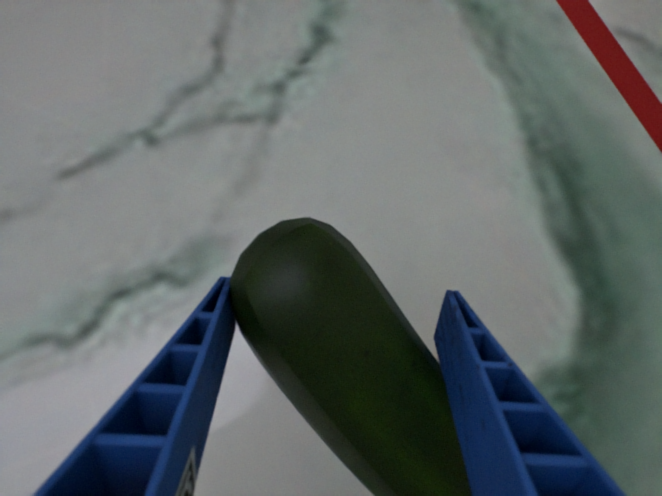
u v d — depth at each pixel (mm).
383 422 120
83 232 276
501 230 289
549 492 92
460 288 278
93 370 257
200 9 320
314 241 120
